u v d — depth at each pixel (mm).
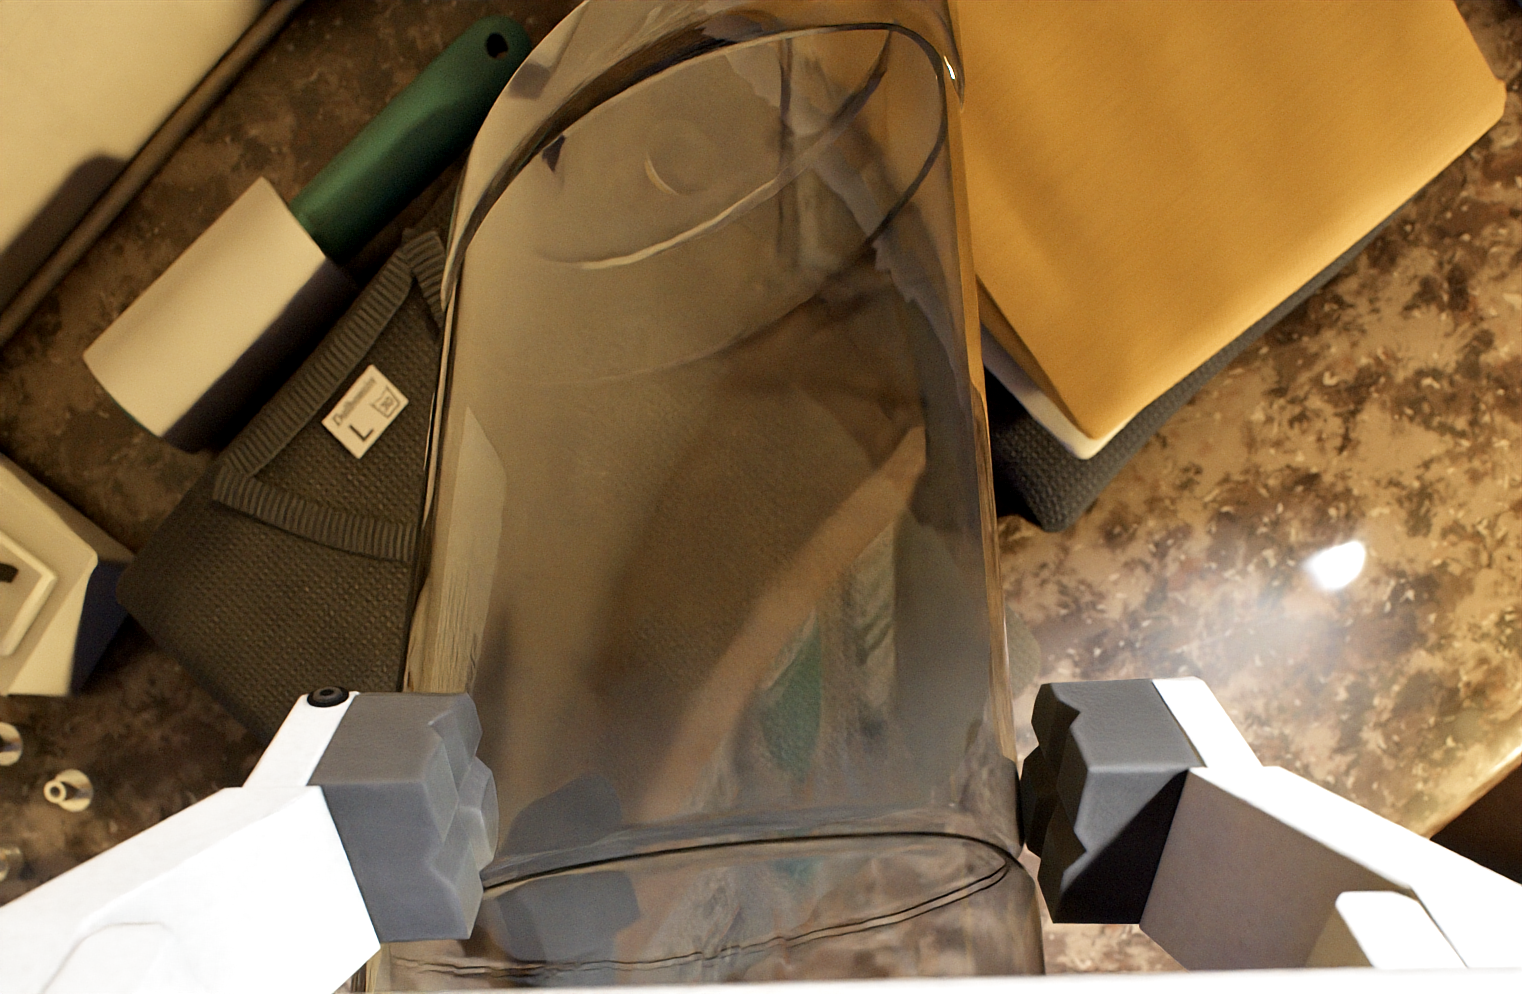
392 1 417
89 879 70
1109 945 468
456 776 92
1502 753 449
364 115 424
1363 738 450
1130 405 347
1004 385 383
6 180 395
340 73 422
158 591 413
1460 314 422
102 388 444
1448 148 332
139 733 468
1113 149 335
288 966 83
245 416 444
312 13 419
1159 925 92
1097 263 339
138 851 73
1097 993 52
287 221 386
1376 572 439
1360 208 333
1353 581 440
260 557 408
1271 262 337
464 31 418
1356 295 422
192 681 463
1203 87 330
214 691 423
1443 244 418
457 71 390
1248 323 343
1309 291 397
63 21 365
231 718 465
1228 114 331
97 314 440
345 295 411
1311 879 76
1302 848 76
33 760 471
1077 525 440
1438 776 451
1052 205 337
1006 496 430
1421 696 446
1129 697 91
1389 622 442
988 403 397
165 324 393
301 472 402
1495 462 430
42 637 417
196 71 416
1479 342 423
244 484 401
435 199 428
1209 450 433
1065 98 333
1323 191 332
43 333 442
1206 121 332
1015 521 440
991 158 337
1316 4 327
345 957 88
